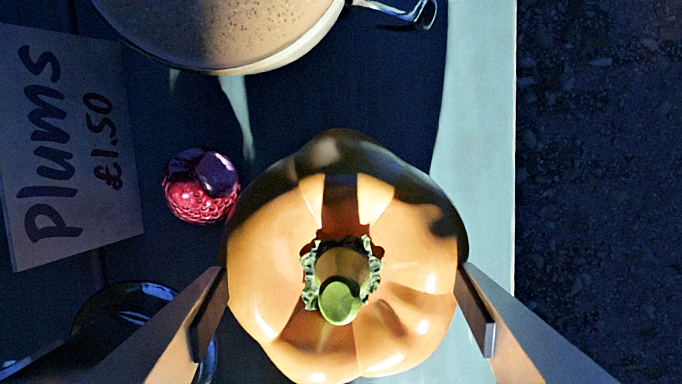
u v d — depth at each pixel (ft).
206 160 0.623
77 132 0.605
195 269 0.714
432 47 0.651
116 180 0.661
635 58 3.262
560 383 0.275
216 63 0.424
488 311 0.381
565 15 3.281
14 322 0.740
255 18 0.417
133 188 0.689
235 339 0.728
